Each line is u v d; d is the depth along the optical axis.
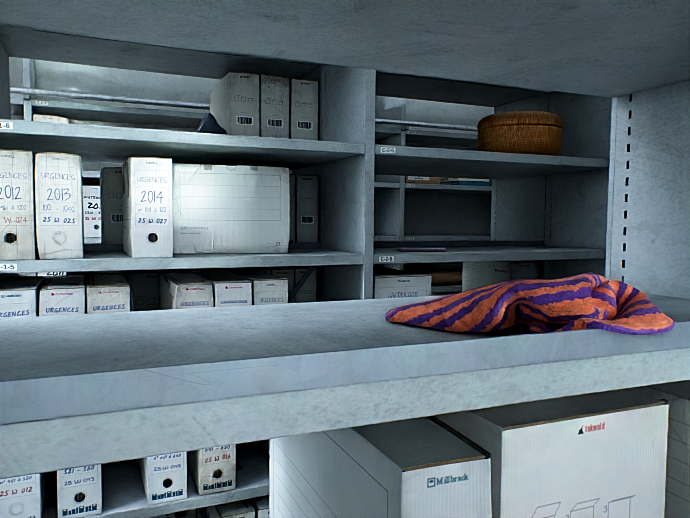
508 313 0.528
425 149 1.827
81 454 0.321
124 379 0.324
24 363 0.427
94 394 0.318
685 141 0.820
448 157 1.862
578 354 0.454
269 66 2.066
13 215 1.401
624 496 0.566
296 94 2.037
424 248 1.943
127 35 0.630
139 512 1.556
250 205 1.739
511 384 0.435
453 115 4.174
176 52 1.906
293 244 2.051
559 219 2.412
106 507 1.559
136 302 1.874
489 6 0.534
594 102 2.238
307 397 0.371
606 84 0.837
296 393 0.368
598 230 2.231
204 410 0.346
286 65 2.050
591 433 0.544
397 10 0.546
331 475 0.543
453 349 0.408
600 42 0.641
